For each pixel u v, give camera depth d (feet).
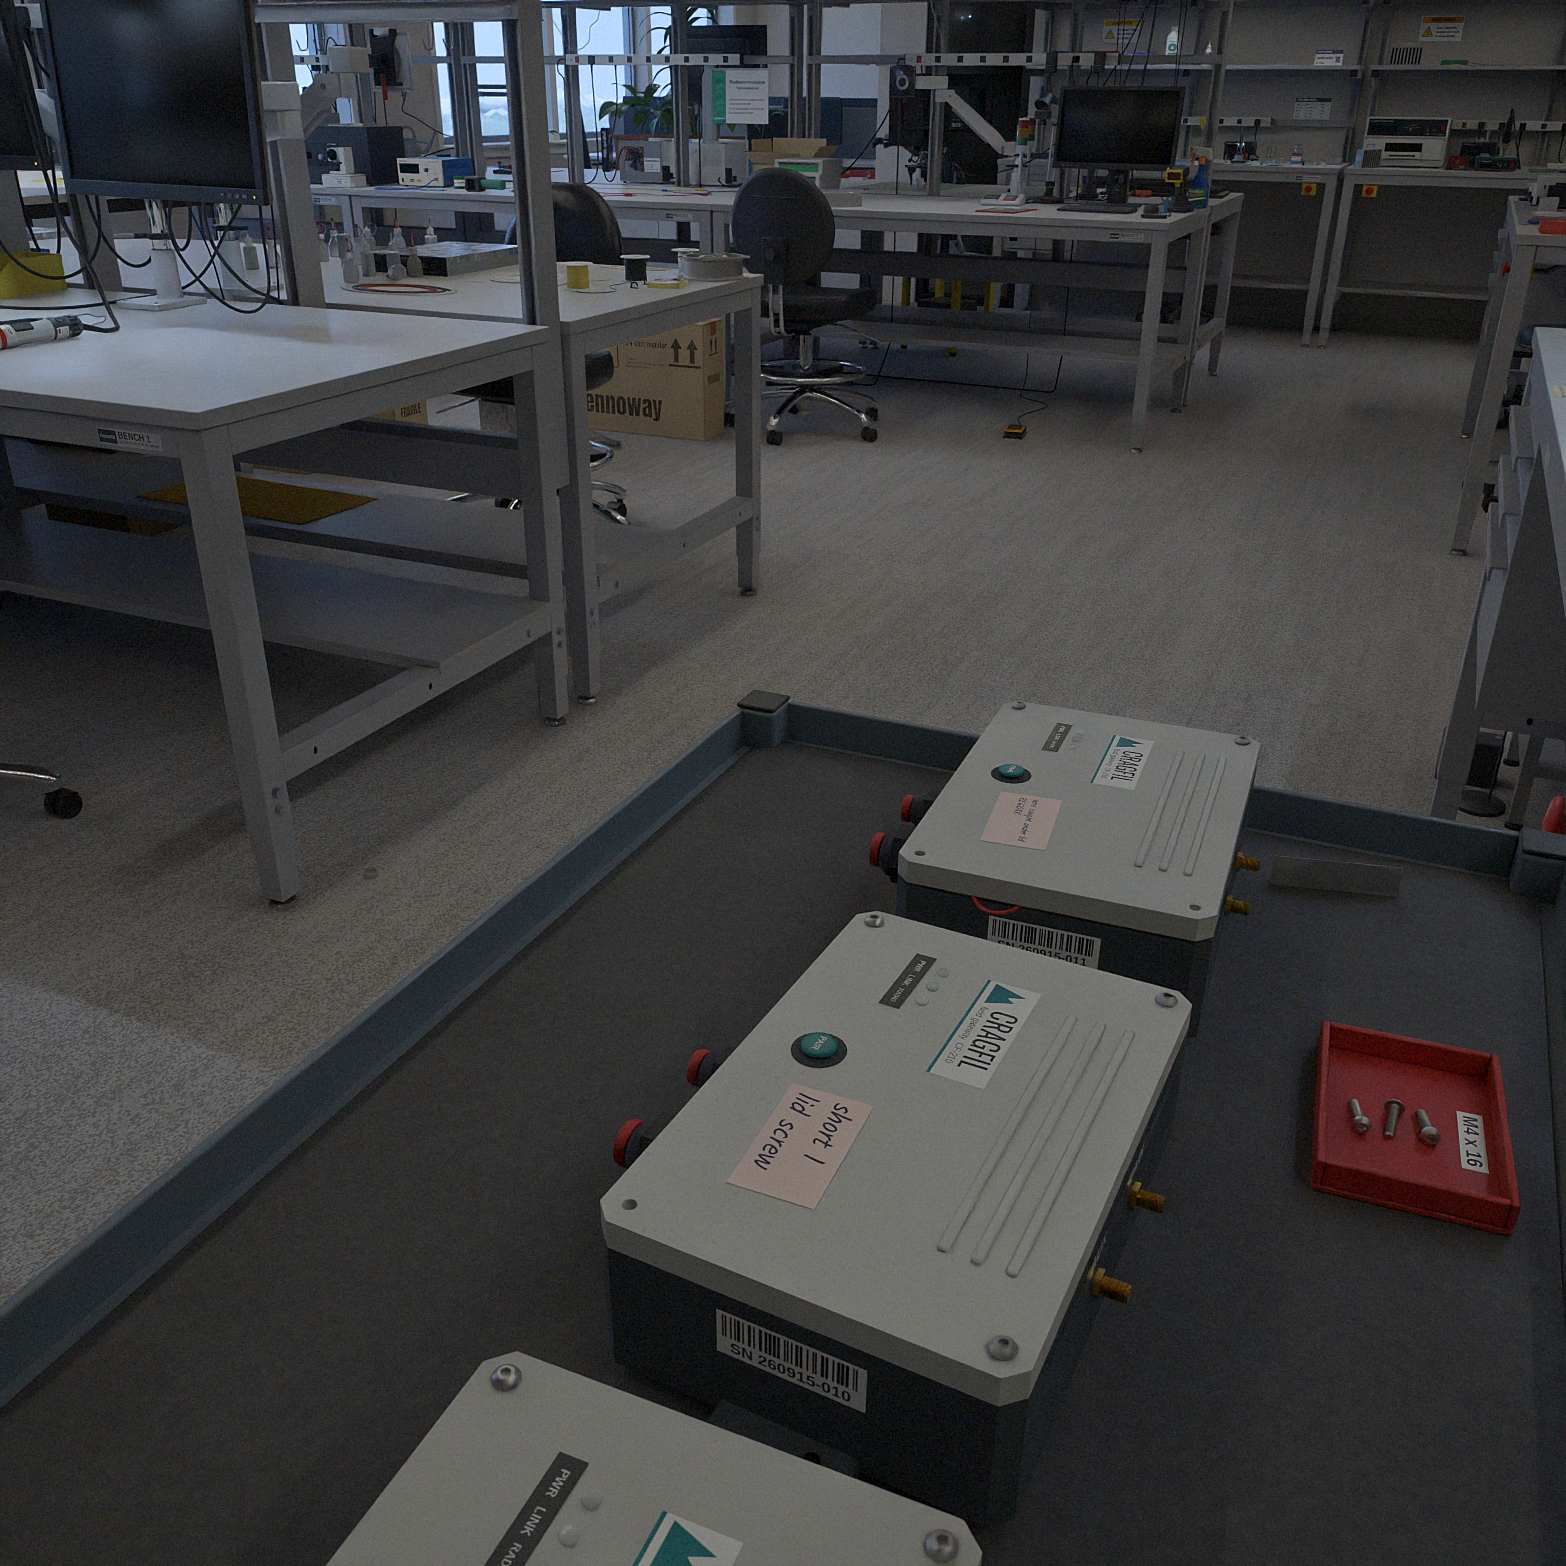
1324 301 24.730
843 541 14.095
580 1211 1.616
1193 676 10.893
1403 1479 1.311
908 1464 1.249
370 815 8.708
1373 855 2.388
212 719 10.011
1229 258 21.740
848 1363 1.232
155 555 10.357
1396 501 15.650
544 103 8.511
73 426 6.842
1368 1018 1.966
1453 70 24.348
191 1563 1.227
